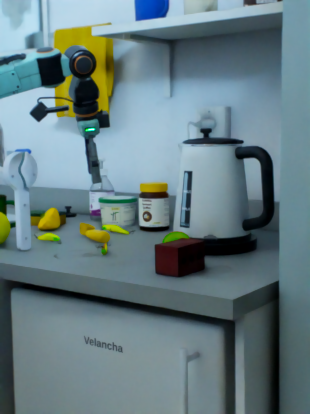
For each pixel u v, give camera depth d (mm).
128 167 1826
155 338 1097
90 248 1370
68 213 1854
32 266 1203
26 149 1947
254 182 1604
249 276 1098
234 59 1599
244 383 1007
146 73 1755
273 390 1087
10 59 1101
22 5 1973
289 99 998
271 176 1257
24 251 1349
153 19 1482
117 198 1651
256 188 1602
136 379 1131
